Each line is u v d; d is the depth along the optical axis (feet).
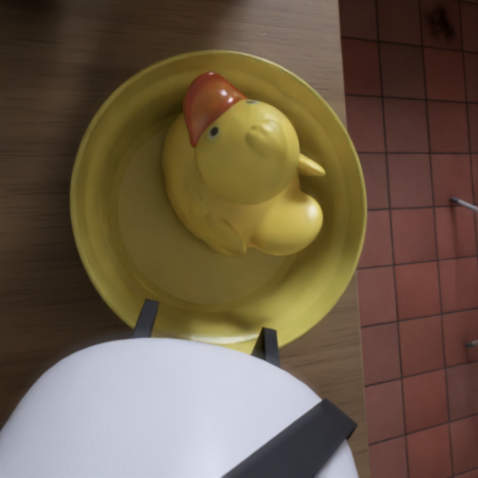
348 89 4.350
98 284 0.503
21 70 0.631
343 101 0.829
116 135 0.563
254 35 0.767
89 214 0.534
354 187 0.654
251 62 0.592
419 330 4.549
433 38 4.779
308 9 0.809
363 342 4.292
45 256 0.632
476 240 4.898
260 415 0.222
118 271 0.570
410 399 4.471
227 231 0.570
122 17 0.686
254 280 0.717
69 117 0.652
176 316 0.610
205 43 0.734
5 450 0.202
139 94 0.559
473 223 4.882
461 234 4.811
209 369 0.240
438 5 4.825
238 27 0.757
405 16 4.650
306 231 0.576
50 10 0.648
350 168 0.652
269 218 0.602
